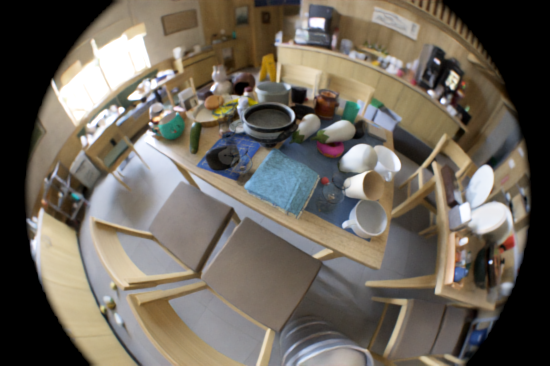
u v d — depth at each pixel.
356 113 0.568
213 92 0.711
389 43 1.348
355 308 0.799
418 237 1.038
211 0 1.200
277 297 0.521
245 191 0.440
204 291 0.858
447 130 1.314
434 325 0.319
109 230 0.360
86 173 1.102
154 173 1.376
